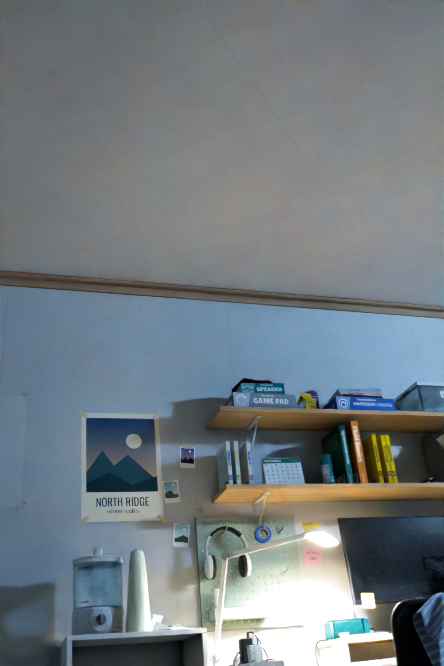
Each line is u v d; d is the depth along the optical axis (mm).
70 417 2562
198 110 2065
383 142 2254
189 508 2522
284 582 2487
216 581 2406
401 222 2665
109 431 2577
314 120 2141
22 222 2471
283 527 2571
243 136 2179
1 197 2339
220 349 2888
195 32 1815
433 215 2640
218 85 1984
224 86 1990
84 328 2757
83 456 2503
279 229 2642
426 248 2843
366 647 2454
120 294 2881
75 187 2328
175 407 2703
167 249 2699
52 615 2219
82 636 1940
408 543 2552
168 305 2921
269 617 2396
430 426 2897
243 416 2601
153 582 2360
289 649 2377
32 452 2459
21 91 1940
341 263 2893
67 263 2726
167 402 2703
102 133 2115
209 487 2583
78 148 2164
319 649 2383
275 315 3053
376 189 2471
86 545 2357
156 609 2319
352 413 2676
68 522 2377
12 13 1713
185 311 2931
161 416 2668
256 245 2725
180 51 1866
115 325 2803
